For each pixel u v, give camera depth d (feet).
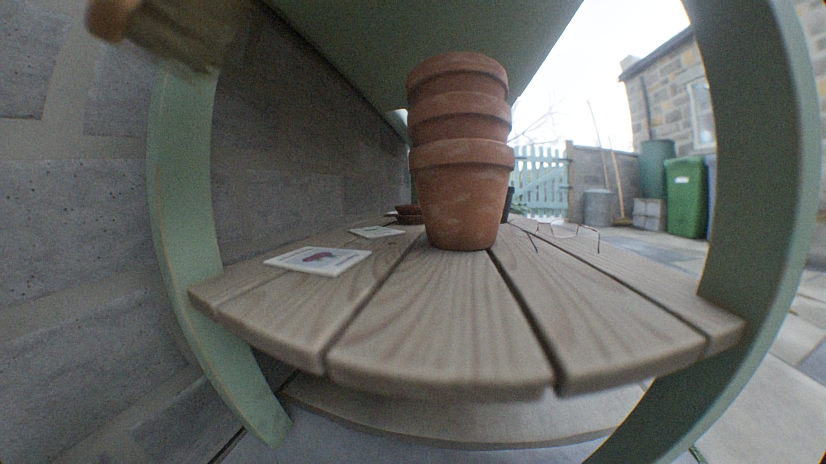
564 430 0.530
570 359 0.191
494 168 0.654
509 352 0.233
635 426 0.228
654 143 4.142
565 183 7.274
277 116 0.935
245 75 0.657
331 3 0.615
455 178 0.671
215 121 0.574
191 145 0.362
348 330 0.306
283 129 1.004
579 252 0.641
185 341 0.439
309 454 0.514
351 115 1.822
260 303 0.365
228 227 0.708
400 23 0.826
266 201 0.934
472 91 0.606
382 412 0.805
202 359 0.386
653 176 4.424
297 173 1.173
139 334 0.273
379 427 0.714
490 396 0.194
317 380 0.987
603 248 0.655
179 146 0.326
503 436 0.601
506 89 0.668
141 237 0.331
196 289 0.376
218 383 0.397
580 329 0.243
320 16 0.688
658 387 0.220
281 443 0.531
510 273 0.520
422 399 0.217
